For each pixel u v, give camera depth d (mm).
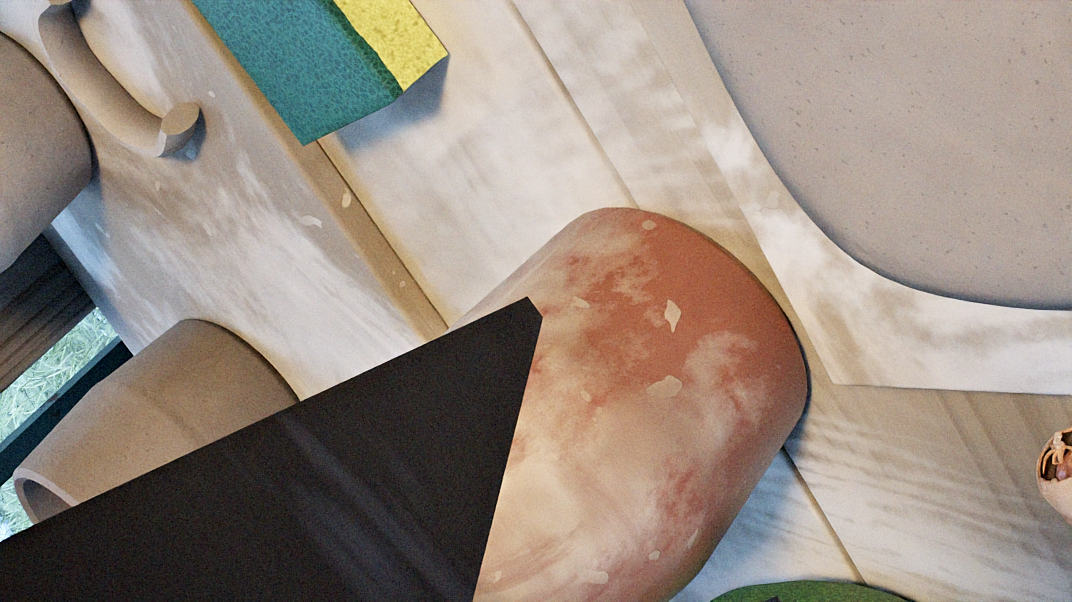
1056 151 323
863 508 482
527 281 438
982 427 424
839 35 340
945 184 349
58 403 918
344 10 447
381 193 536
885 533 483
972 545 460
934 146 344
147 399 620
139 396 621
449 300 553
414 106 492
